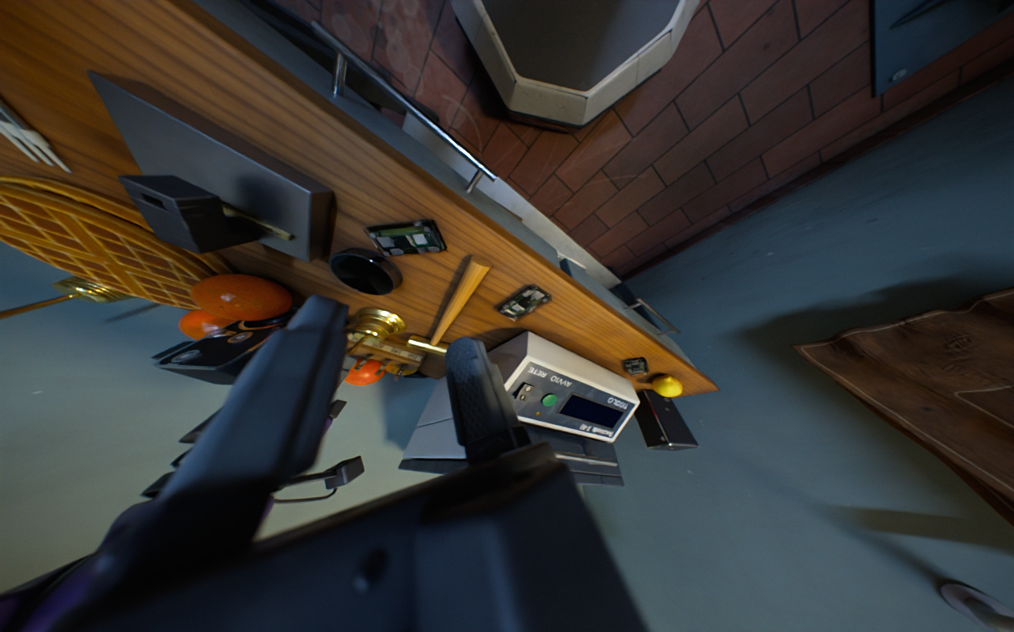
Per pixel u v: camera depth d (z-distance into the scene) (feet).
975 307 1.061
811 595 1.018
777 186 2.480
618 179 2.526
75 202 0.601
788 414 1.411
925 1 1.492
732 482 1.406
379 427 1.379
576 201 2.756
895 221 1.608
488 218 0.702
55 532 0.682
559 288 0.832
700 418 1.733
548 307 0.930
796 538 1.131
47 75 0.436
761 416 1.494
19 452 0.721
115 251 0.693
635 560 1.510
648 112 2.056
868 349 1.163
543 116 1.762
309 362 0.175
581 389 1.056
